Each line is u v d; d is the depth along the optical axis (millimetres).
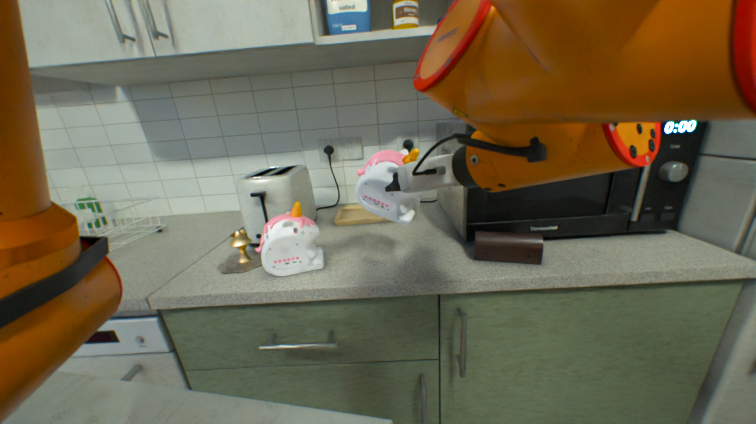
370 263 614
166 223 1030
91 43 662
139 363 643
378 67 946
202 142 1040
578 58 102
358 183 521
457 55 162
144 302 554
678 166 561
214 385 646
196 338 601
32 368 179
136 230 976
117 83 926
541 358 602
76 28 652
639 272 511
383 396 648
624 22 86
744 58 71
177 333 597
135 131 1031
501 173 276
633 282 519
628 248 592
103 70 752
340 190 1092
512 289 528
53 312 194
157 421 276
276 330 590
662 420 656
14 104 167
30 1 636
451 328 580
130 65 723
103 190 1110
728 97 80
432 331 583
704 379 634
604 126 188
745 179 538
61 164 1078
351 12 662
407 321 576
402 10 654
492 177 288
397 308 566
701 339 577
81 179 1096
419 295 554
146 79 899
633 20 85
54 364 199
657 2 80
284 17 637
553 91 124
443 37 193
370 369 621
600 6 85
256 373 631
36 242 178
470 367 614
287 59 784
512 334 582
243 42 655
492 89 157
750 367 580
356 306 566
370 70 950
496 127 204
